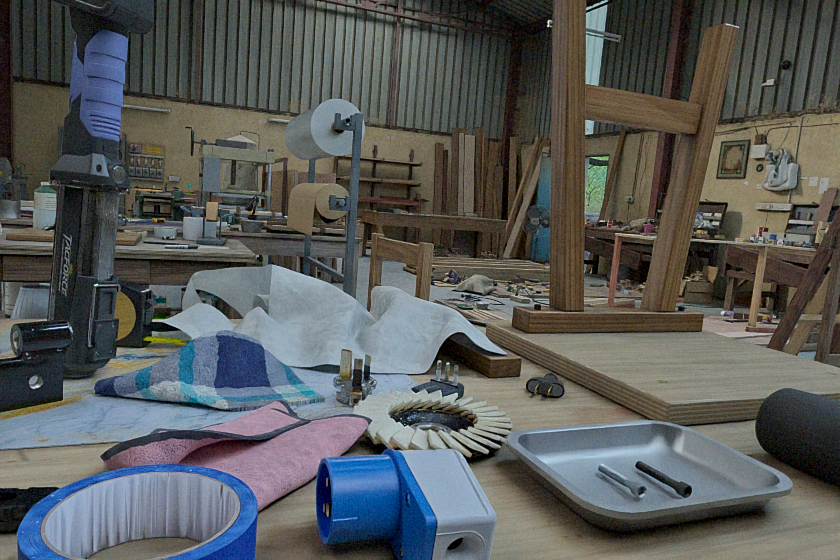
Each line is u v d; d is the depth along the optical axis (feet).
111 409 1.561
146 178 36.371
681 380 2.014
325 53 39.596
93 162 1.696
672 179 2.876
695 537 1.167
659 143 31.494
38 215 8.921
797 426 1.490
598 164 54.491
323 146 8.269
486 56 43.819
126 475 0.990
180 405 1.628
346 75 40.315
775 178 25.544
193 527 1.021
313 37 39.253
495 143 44.666
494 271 27.774
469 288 23.703
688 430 1.552
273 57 38.446
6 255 7.352
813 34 25.108
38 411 1.510
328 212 8.472
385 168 41.944
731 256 24.431
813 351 17.623
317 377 1.975
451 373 2.164
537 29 44.148
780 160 25.976
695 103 2.819
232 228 11.152
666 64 32.540
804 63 25.436
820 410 1.475
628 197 34.284
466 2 41.982
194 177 37.489
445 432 1.565
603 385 2.023
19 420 1.446
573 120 2.511
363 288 22.770
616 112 2.611
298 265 22.528
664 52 32.693
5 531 0.998
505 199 45.488
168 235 9.576
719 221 27.801
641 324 2.801
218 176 20.127
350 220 8.168
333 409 1.692
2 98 33.031
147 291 2.167
